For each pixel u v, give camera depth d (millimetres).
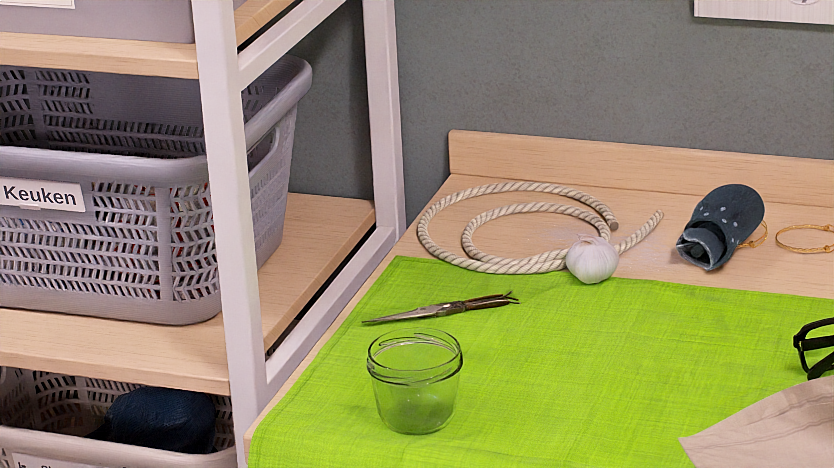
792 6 1935
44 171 1833
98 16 1736
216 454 1920
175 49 1708
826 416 1557
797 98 1984
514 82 2081
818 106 1981
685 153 2034
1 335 1916
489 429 1625
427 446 1600
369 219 2147
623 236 1966
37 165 1830
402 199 2159
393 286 1883
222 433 2247
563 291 1856
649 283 1859
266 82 2055
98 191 1842
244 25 1769
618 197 2057
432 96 2120
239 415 1821
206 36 1661
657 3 1991
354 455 1602
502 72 2081
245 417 1819
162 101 2100
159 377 1836
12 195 1872
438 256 1934
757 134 2015
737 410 1635
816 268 1879
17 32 1770
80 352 1875
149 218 1841
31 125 2158
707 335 1760
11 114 2152
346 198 2188
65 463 1991
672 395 1661
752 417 1590
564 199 2058
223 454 1921
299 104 2179
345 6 2109
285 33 1799
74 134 2146
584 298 1840
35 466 2009
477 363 1729
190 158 1790
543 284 1872
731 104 2011
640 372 1702
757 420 1588
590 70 2046
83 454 1961
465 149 2116
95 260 1962
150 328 1915
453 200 2055
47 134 2159
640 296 1835
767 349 1729
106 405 2293
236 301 1767
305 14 1844
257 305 1786
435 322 1809
